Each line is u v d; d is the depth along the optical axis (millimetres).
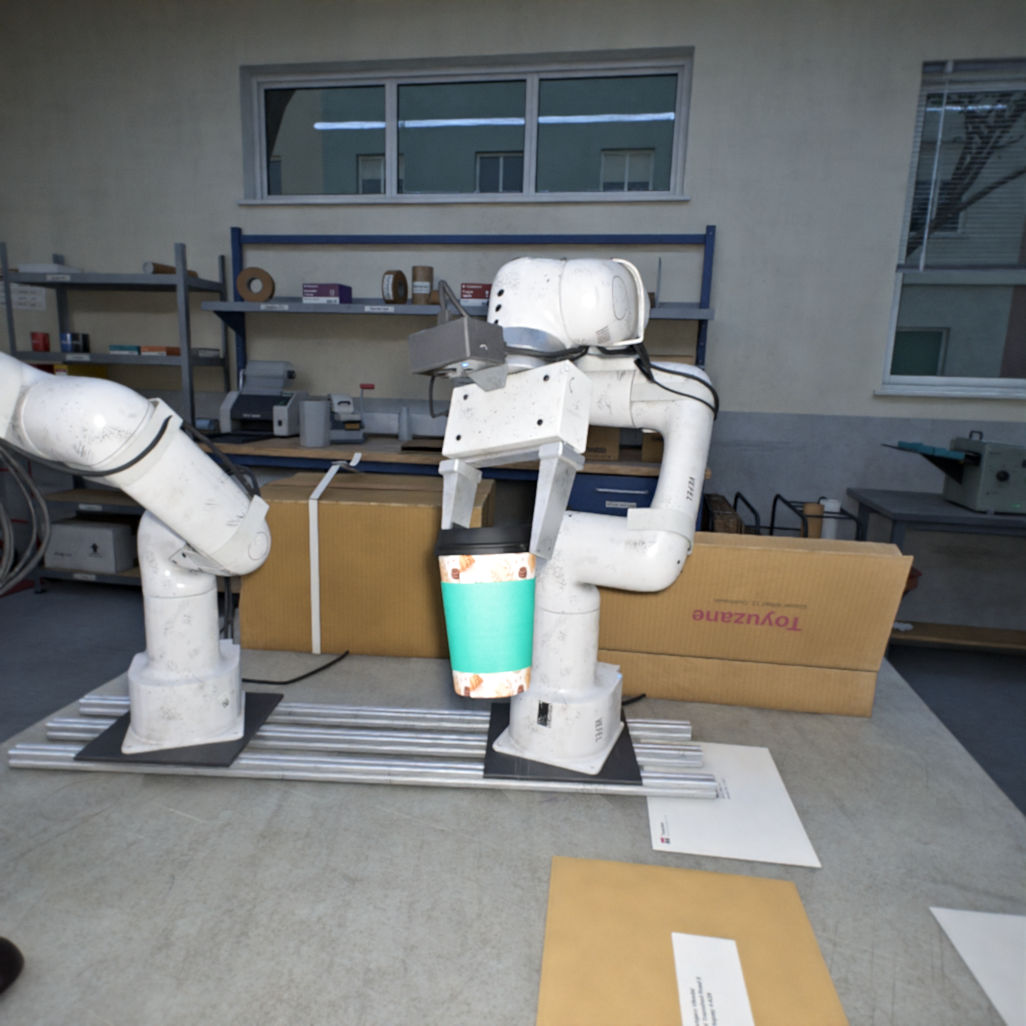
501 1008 536
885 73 3079
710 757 895
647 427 856
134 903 629
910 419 3311
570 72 3405
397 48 3406
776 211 3250
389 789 810
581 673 824
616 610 1018
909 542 3411
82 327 3961
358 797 793
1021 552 3333
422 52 3390
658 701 1051
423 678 1104
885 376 3423
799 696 1026
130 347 3598
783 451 3434
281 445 3184
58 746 837
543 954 585
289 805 775
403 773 812
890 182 3150
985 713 2794
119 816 748
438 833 736
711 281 3352
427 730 945
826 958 592
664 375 821
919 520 2774
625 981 558
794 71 3137
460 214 3495
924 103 3193
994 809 809
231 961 571
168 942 588
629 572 765
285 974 560
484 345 560
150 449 644
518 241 3427
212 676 847
